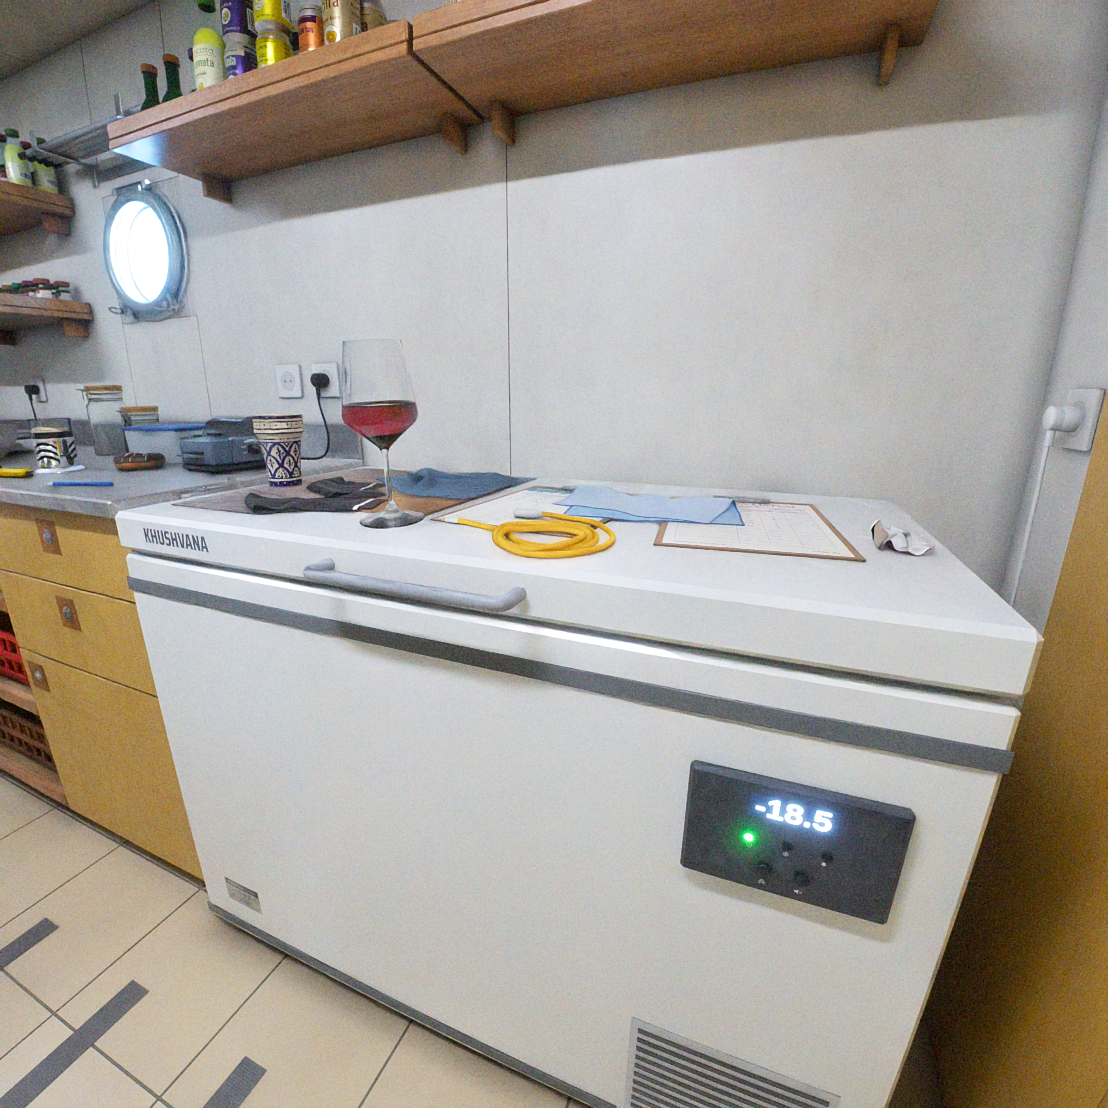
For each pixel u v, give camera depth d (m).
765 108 0.882
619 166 0.991
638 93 0.947
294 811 0.837
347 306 1.296
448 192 1.128
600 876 0.630
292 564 0.686
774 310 0.957
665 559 0.580
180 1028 0.871
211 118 1.013
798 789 0.496
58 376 1.824
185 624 0.820
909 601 0.461
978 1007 0.714
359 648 0.684
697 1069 0.652
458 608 0.622
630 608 0.522
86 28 1.366
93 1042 0.840
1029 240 0.796
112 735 1.089
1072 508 0.730
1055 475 0.784
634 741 0.564
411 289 1.220
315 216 1.266
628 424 1.112
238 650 0.784
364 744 0.729
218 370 1.515
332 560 0.655
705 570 0.543
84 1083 0.784
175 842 1.105
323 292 1.312
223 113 0.996
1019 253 0.805
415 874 0.762
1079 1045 0.502
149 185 1.416
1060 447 0.777
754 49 0.812
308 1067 0.825
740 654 0.508
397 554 0.617
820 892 0.511
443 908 0.758
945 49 0.773
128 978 0.947
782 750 0.504
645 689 0.540
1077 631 0.618
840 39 0.779
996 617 0.426
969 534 0.929
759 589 0.490
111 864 1.192
